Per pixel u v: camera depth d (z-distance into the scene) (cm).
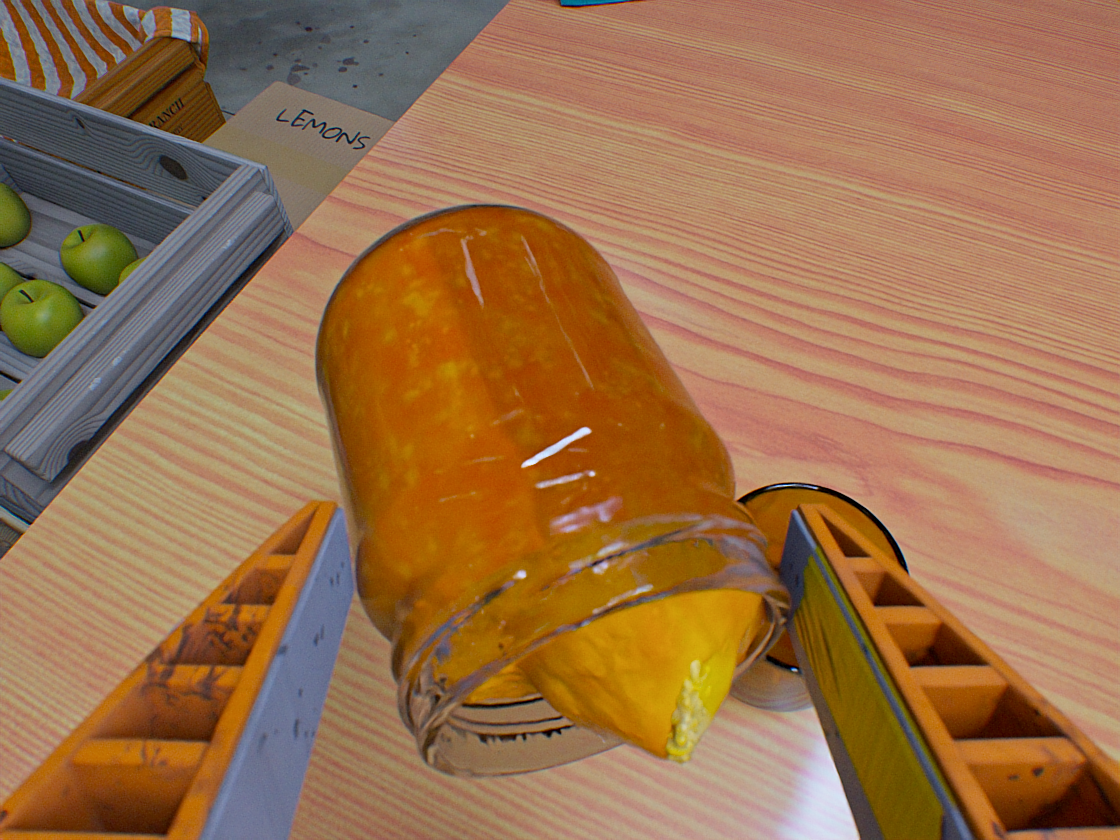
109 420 53.7
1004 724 8.8
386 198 52.3
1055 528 37.7
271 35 200.5
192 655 9.3
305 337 45.8
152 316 51.9
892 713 8.6
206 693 8.6
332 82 187.7
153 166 65.8
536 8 65.2
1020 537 37.5
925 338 44.5
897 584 10.4
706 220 50.3
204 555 38.2
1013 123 55.3
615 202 51.5
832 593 10.4
